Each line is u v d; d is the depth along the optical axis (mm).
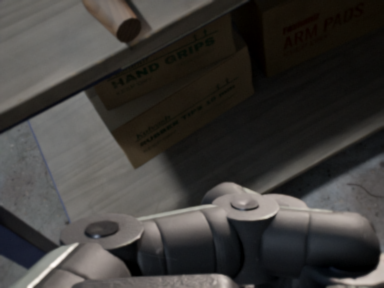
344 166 1197
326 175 1195
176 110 968
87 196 1038
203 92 972
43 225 1273
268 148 1012
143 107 919
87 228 108
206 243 110
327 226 112
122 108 926
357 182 1174
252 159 1008
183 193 1001
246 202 121
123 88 893
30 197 1316
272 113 1047
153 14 442
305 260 112
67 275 90
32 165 1360
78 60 434
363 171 1183
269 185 976
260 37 996
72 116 1139
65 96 444
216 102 1023
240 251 113
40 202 1304
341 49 1087
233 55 937
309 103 1042
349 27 1052
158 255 106
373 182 1168
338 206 1156
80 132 1115
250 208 117
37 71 436
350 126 1002
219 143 1038
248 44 1126
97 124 1116
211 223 112
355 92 1034
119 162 1061
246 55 960
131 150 988
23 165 1366
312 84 1061
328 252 110
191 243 109
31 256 670
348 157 1206
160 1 448
